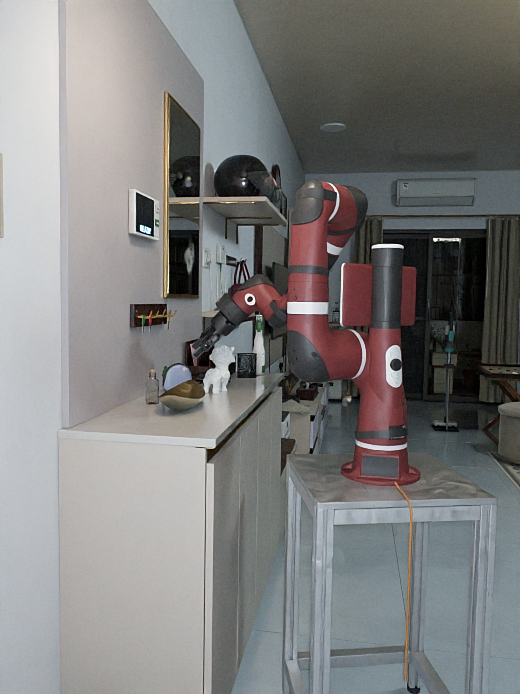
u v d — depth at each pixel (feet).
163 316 6.316
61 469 4.490
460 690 5.994
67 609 4.565
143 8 5.776
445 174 22.645
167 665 4.458
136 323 5.711
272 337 13.682
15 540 3.952
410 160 21.112
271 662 6.401
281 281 14.849
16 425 3.924
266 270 13.874
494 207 22.435
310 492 4.587
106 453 4.419
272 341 15.208
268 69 12.987
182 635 4.421
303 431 12.068
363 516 4.400
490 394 22.251
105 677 4.552
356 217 5.092
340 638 6.879
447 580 8.361
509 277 21.944
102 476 4.438
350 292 4.858
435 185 22.051
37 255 4.119
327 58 12.340
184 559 4.375
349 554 9.161
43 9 4.102
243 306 6.014
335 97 14.701
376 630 7.059
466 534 10.034
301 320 4.757
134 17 5.559
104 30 4.929
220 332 6.095
